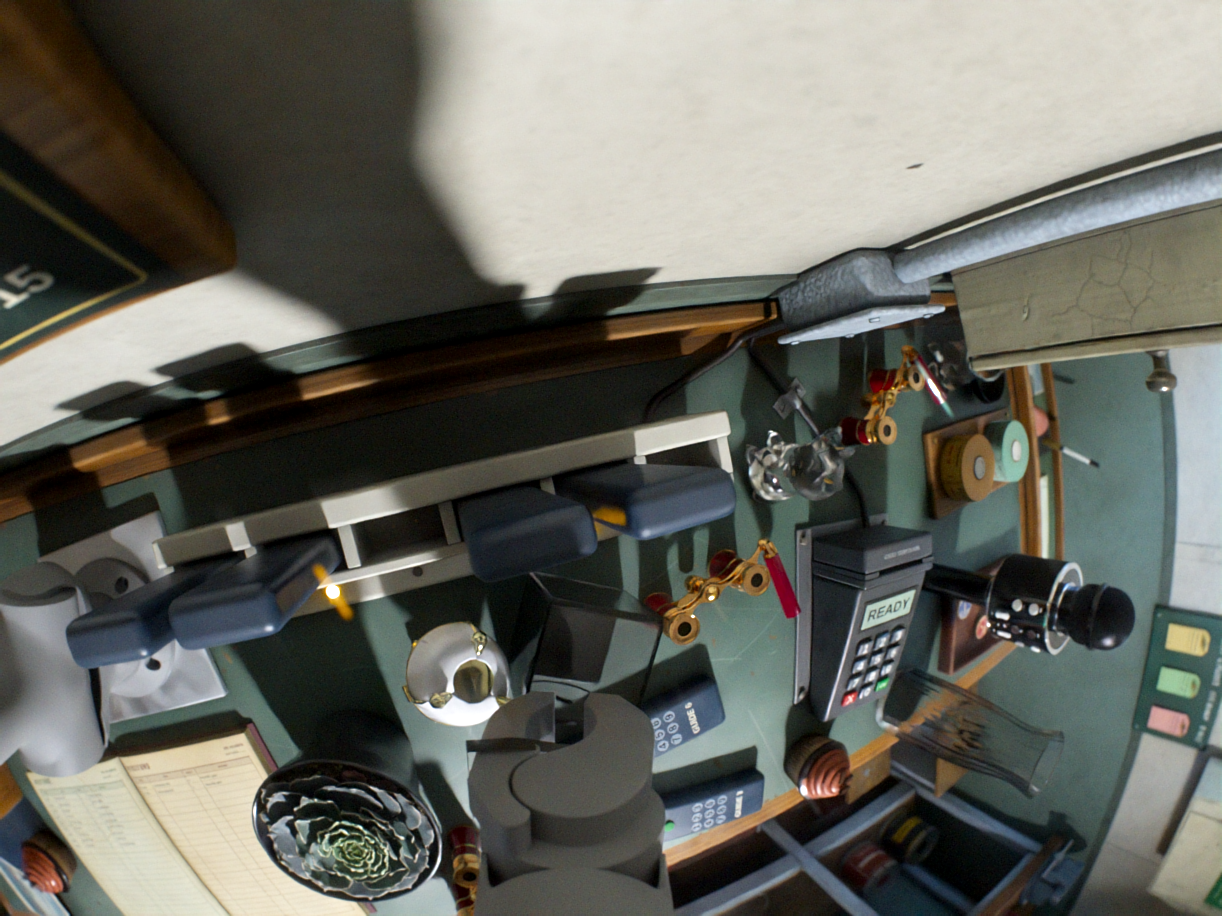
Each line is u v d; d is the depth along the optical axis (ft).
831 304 0.904
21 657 0.441
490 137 0.324
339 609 1.069
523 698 0.774
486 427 1.168
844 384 1.488
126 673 0.763
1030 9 0.168
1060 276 0.792
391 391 1.102
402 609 1.115
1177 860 1.419
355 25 0.174
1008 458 1.613
